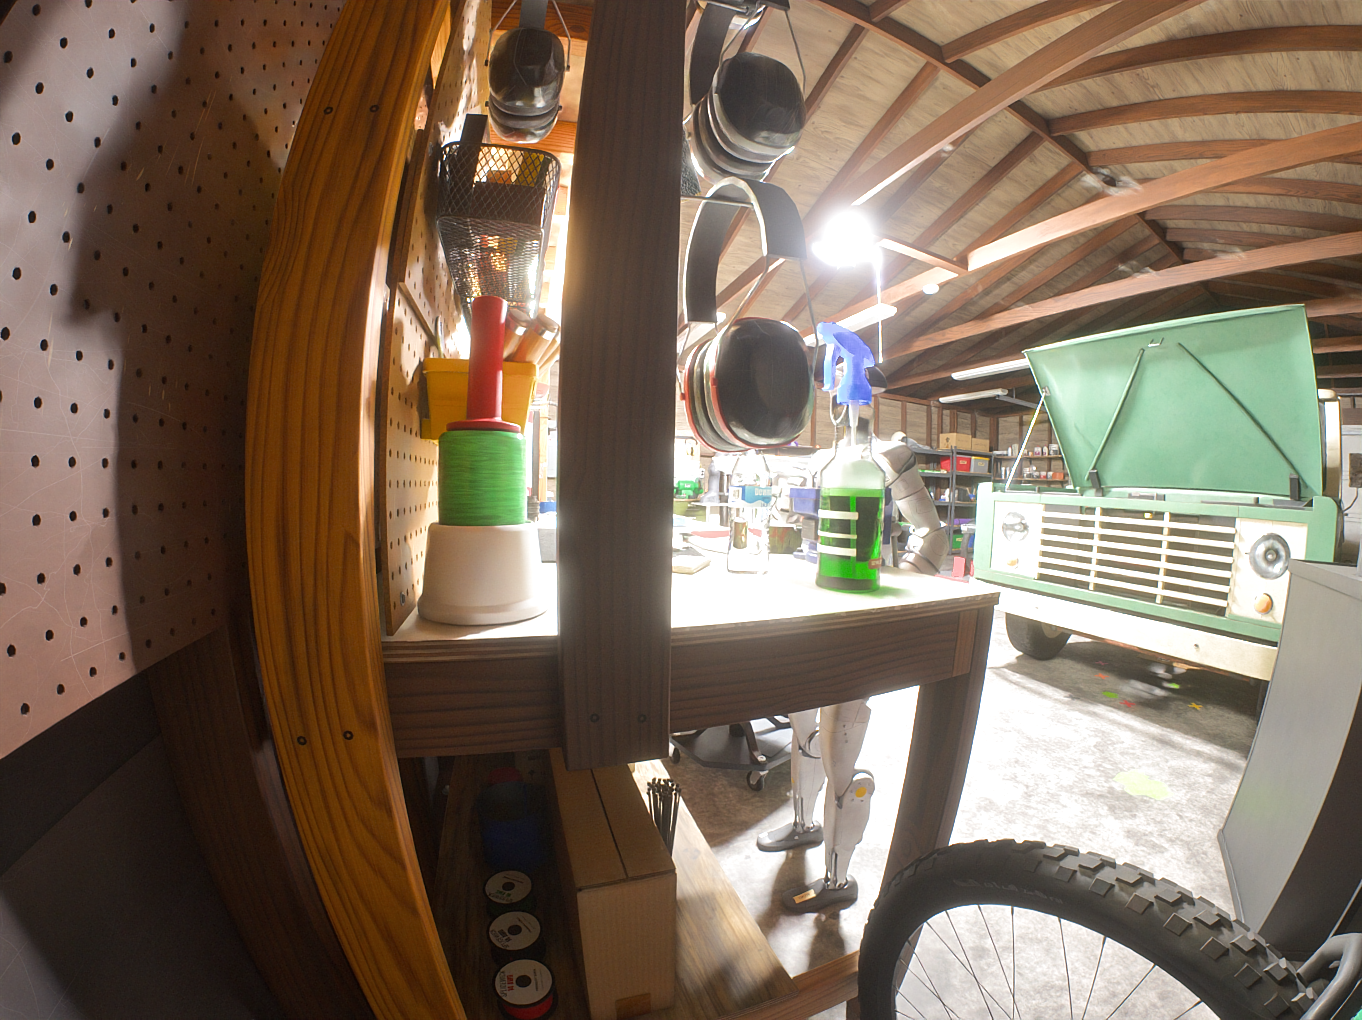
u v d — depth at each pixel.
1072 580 2.031
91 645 0.138
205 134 0.172
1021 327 5.391
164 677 0.260
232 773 0.281
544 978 0.512
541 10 0.435
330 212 0.270
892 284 4.884
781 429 0.360
